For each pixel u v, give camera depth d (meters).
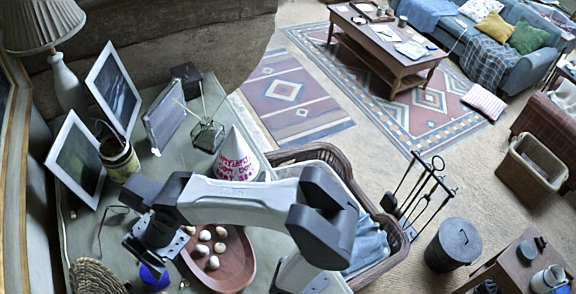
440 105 2.847
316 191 0.405
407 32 2.844
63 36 0.659
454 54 3.600
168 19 1.048
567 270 1.076
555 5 4.930
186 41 1.153
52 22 0.629
